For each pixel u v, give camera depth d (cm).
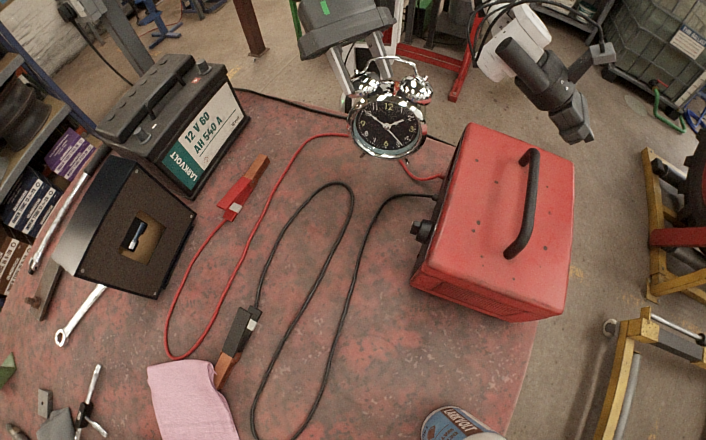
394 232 48.6
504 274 29.8
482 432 23.3
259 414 36.2
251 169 53.0
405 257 46.6
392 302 43.5
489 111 177.9
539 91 35.7
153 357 39.7
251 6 178.8
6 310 41.7
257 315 42.5
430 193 51.6
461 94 185.4
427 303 43.1
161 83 40.1
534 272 29.7
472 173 35.8
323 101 185.1
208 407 35.7
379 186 52.6
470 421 27.3
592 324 114.8
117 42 52.1
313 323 42.4
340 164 55.1
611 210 142.2
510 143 37.9
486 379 37.3
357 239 48.3
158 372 37.5
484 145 37.8
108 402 35.4
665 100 173.2
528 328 40.2
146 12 299.3
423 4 200.7
